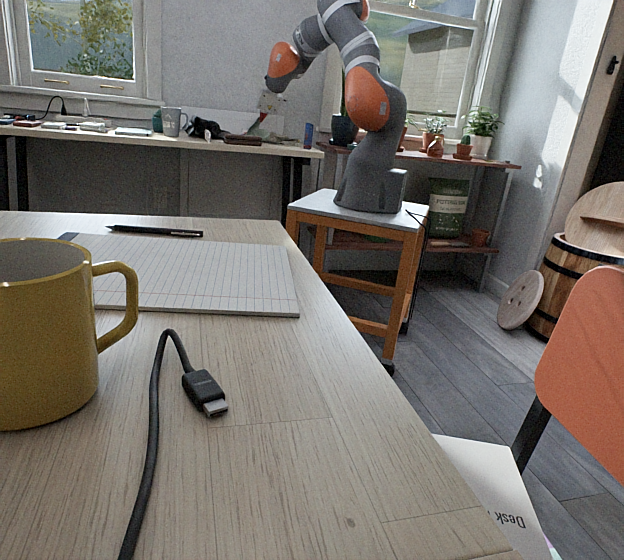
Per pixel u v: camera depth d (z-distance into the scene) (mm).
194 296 455
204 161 2305
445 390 1665
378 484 259
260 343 393
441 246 2470
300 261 605
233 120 2268
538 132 2343
